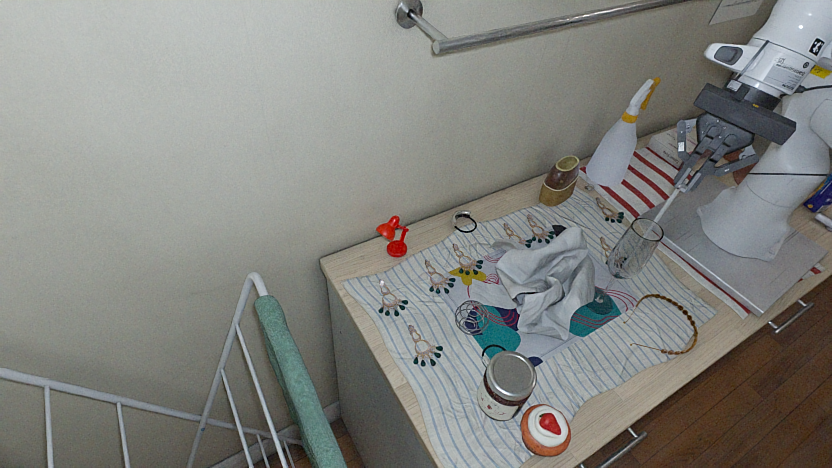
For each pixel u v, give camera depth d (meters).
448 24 0.707
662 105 1.269
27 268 0.619
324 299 1.047
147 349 0.851
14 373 0.680
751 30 1.243
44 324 0.694
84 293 0.694
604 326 0.882
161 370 0.914
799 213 1.162
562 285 0.930
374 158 0.822
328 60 0.642
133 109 0.551
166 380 0.945
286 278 0.923
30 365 0.734
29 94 0.487
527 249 0.905
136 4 0.482
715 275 0.971
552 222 1.057
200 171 0.656
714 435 1.637
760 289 0.956
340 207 0.863
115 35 0.491
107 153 0.571
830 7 0.576
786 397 1.762
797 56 0.605
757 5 1.161
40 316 0.681
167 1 0.495
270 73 0.611
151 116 0.568
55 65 0.481
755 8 1.166
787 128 0.600
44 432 0.859
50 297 0.668
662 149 1.255
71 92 0.505
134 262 0.703
